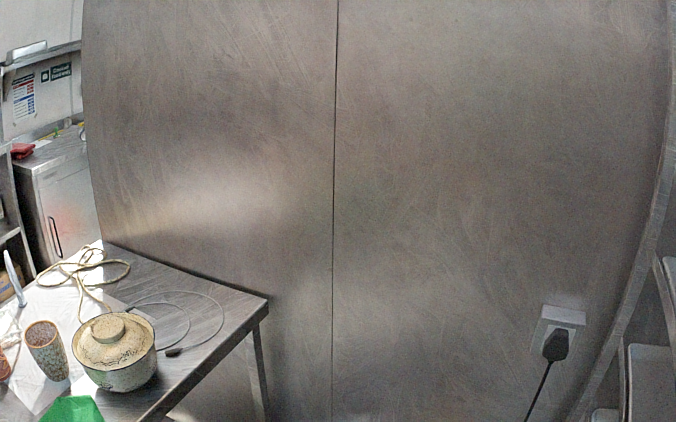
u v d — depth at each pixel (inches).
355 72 28.65
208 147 35.62
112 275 40.23
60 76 93.61
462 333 33.01
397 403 38.46
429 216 30.51
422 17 25.63
